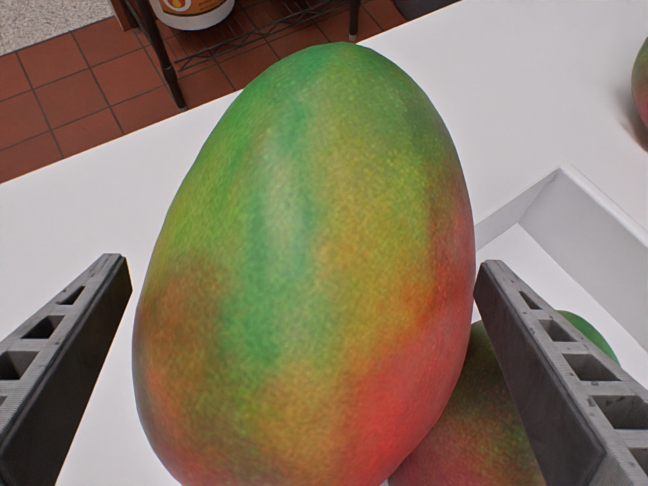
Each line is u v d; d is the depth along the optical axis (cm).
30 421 7.3
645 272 25.3
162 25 148.9
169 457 10.8
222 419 9.8
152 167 33.6
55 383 8.0
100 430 26.6
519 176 33.5
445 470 16.8
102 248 31.1
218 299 9.8
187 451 10.3
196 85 139.3
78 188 32.9
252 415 9.7
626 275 26.5
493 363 16.7
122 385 27.6
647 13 40.0
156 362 10.4
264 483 10.3
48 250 31.0
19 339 8.5
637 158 34.1
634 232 24.6
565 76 37.2
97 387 27.5
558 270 30.4
